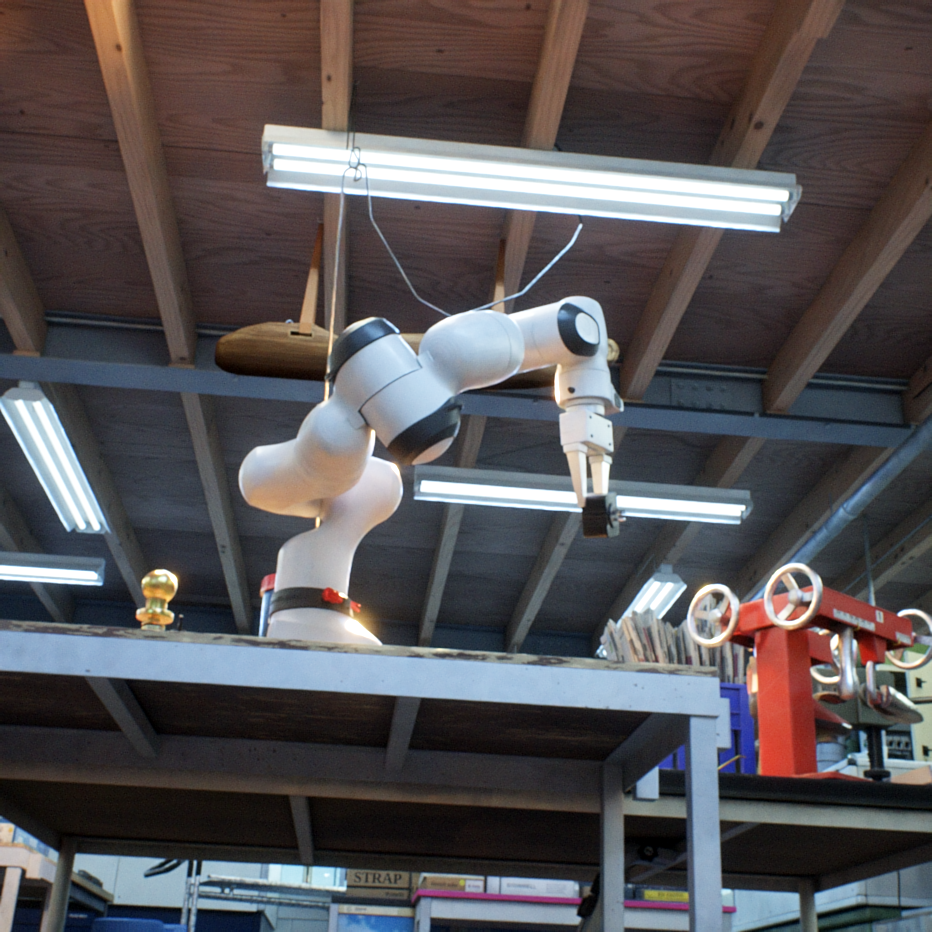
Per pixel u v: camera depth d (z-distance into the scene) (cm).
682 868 343.7
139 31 372.8
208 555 791.0
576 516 652.9
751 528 711.0
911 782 284.6
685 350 531.7
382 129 409.5
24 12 368.5
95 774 232.2
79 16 369.0
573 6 330.5
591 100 392.6
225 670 169.3
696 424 542.9
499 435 614.8
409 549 765.7
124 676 167.8
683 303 460.4
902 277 474.7
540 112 369.0
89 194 448.7
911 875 522.9
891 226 418.8
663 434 606.0
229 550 722.7
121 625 889.3
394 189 388.7
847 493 611.3
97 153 427.2
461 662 172.5
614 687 173.1
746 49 369.7
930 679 616.7
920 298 487.4
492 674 172.3
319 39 373.4
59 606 845.6
